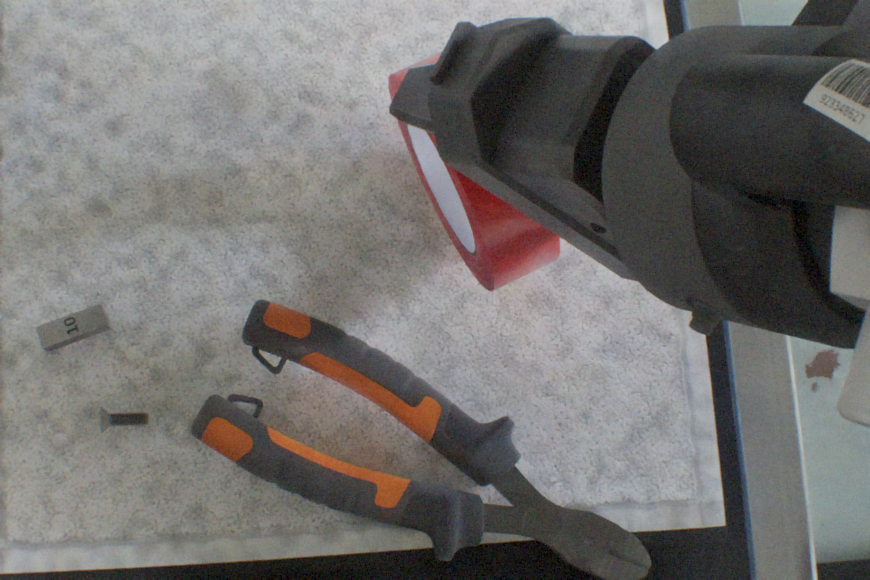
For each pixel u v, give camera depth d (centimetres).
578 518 59.0
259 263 62.6
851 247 34.6
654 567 60.2
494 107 46.7
